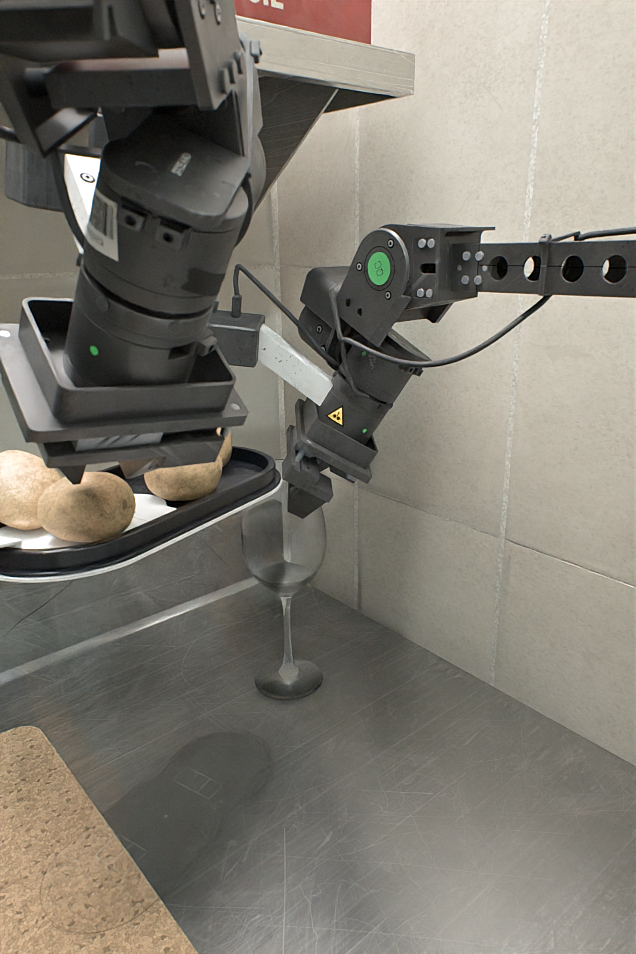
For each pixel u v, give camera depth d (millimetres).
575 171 548
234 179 278
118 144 269
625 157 518
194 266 270
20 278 665
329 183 755
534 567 660
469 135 612
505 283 471
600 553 604
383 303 523
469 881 491
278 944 451
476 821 540
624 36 502
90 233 273
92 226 270
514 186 590
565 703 668
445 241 490
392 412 758
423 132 648
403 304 518
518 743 621
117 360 295
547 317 593
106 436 308
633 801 558
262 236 825
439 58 619
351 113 710
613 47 509
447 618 764
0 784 582
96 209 265
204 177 268
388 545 812
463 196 630
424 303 508
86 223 331
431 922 463
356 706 671
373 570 843
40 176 347
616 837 526
